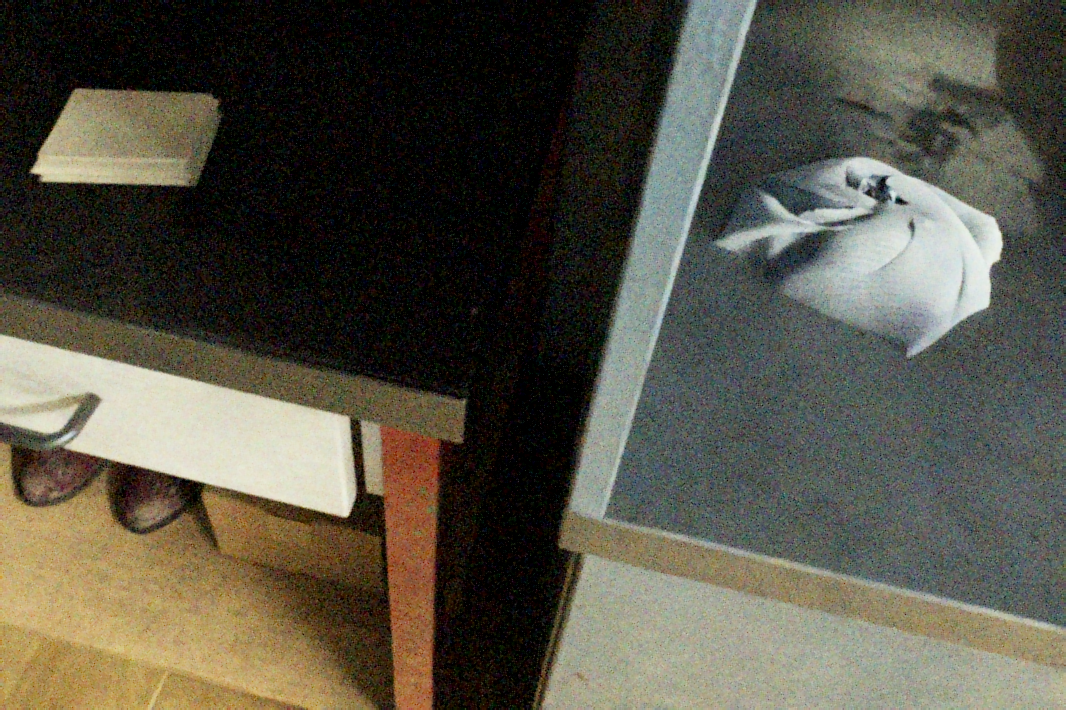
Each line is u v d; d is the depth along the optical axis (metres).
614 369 0.247
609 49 0.982
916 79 0.529
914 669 0.379
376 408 0.395
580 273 1.233
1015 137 0.494
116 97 0.478
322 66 0.546
